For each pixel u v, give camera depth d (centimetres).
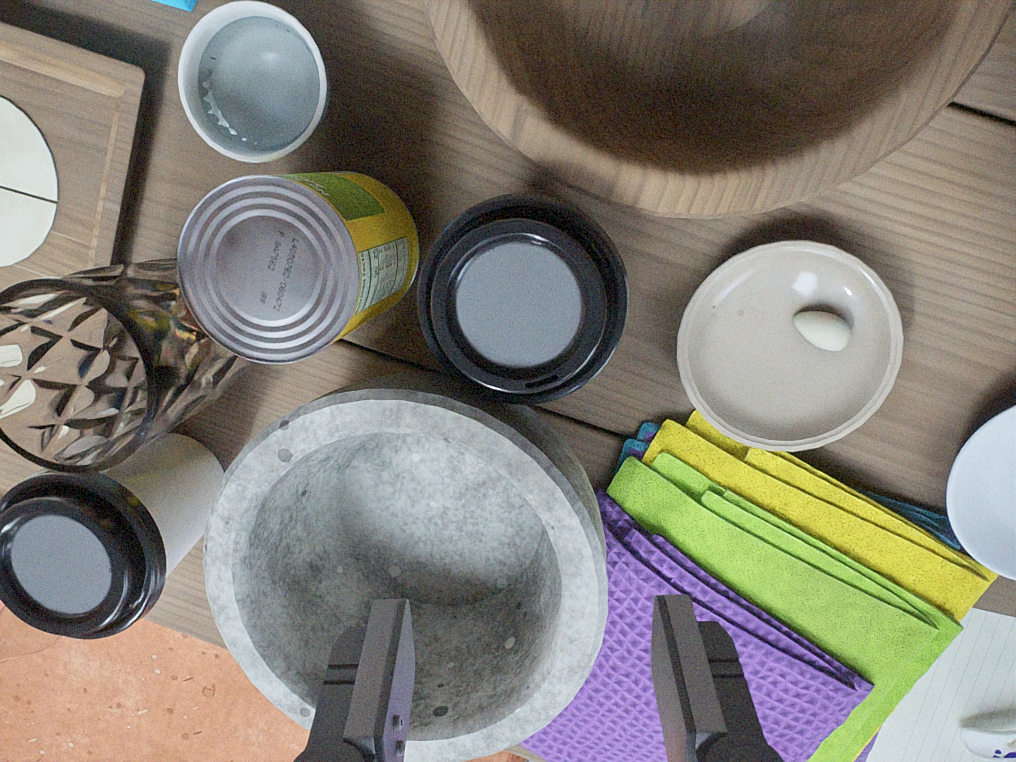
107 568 39.0
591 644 35.0
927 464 43.4
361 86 42.6
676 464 43.9
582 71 38.1
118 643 127.5
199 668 126.6
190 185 45.0
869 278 39.7
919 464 43.5
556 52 37.7
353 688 15.9
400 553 44.2
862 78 34.9
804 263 40.6
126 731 131.2
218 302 35.6
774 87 37.5
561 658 35.3
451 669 41.1
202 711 128.4
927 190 40.4
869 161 33.4
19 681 131.7
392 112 42.7
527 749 49.4
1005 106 39.1
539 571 42.1
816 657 43.0
